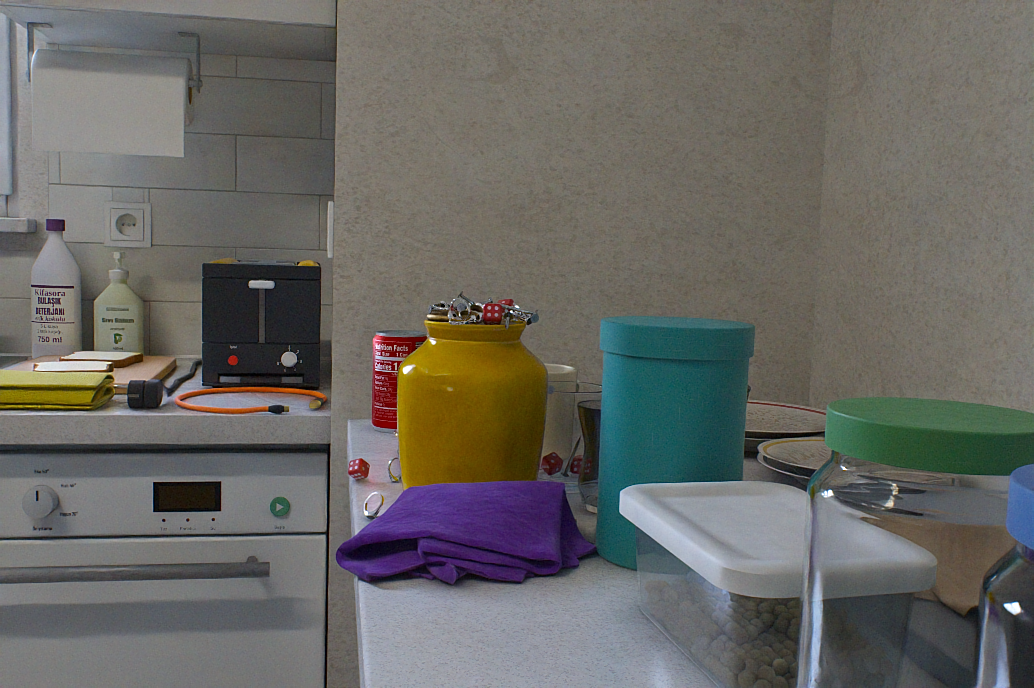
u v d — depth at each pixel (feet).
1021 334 3.244
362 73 4.198
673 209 4.482
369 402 4.339
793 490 2.174
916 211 3.840
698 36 4.423
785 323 4.625
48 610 4.359
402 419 2.830
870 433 1.301
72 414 4.205
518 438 2.778
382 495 3.035
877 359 4.099
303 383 5.060
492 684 1.759
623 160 4.421
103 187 6.051
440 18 4.229
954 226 3.603
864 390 4.195
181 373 5.535
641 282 4.490
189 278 6.187
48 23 5.345
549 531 2.433
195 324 6.220
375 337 4.046
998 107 3.374
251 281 4.882
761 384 4.635
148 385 4.375
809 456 3.539
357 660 4.443
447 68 4.255
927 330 3.757
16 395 4.276
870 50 4.190
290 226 6.258
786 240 4.586
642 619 2.090
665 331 2.316
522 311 2.882
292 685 4.572
